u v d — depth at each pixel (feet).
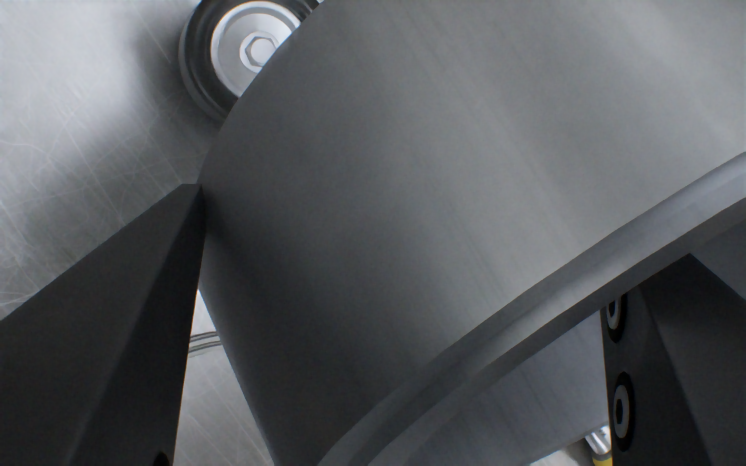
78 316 0.261
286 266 0.306
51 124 1.135
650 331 0.265
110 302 0.268
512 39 0.260
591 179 0.240
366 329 0.277
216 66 1.074
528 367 0.559
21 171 1.128
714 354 0.247
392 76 0.276
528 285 0.243
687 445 0.225
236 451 1.272
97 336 0.252
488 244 0.251
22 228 1.137
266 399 0.339
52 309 0.264
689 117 0.236
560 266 0.239
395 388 0.269
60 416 0.221
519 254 0.246
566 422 0.543
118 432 0.244
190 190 0.339
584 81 0.248
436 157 0.264
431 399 0.282
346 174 0.283
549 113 0.249
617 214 0.235
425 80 0.270
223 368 1.253
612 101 0.244
